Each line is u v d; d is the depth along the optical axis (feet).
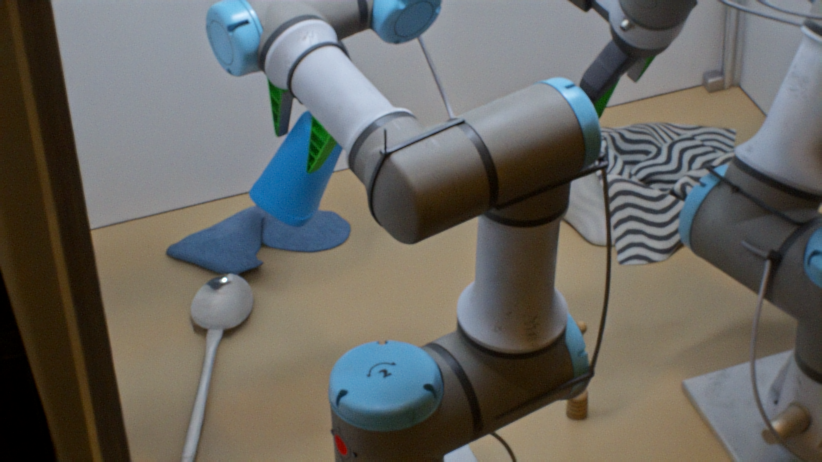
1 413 7.564
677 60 7.256
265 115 6.786
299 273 6.579
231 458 5.891
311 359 6.232
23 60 3.759
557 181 4.781
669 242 6.546
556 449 5.861
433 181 4.582
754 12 5.645
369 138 4.696
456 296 6.448
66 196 3.995
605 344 6.226
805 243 5.516
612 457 5.823
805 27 5.583
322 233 6.730
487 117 4.703
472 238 6.688
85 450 4.618
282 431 5.975
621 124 7.184
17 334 7.363
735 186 5.647
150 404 6.097
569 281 6.483
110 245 6.746
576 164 4.792
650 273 6.497
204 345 6.308
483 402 5.169
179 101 6.634
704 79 7.320
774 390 5.858
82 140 6.595
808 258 5.435
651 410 5.976
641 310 6.350
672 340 6.227
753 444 5.783
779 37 6.930
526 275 4.995
